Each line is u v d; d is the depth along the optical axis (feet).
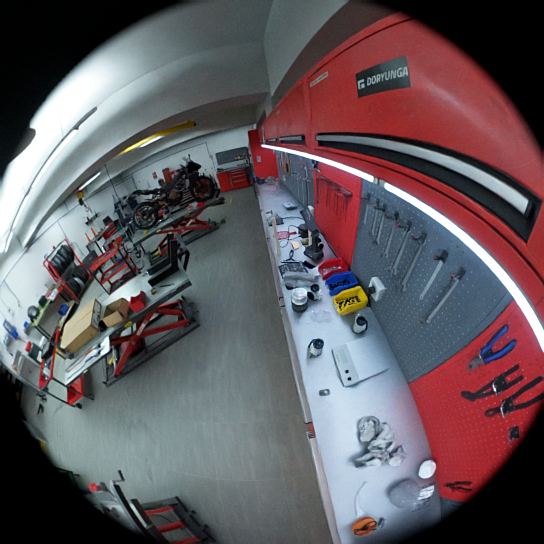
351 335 2.639
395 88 0.390
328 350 2.523
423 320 1.509
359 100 0.679
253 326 6.628
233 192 20.427
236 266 9.384
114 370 4.760
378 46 0.239
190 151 17.830
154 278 5.252
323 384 2.155
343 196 3.073
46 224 5.635
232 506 1.910
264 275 8.614
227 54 2.430
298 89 1.399
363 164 0.976
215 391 4.864
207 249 11.090
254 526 1.333
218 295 8.003
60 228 7.563
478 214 0.329
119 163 10.643
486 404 0.501
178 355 5.881
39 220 3.263
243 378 5.176
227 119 11.135
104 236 13.377
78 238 10.244
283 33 1.119
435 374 1.328
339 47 0.445
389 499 0.642
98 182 10.824
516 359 0.340
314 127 1.482
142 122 3.449
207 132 11.597
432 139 0.395
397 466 1.017
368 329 2.658
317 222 5.120
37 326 3.880
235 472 2.868
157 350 5.873
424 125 0.391
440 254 1.247
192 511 1.451
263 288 8.004
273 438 3.694
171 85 2.814
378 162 0.821
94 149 3.191
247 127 17.217
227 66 2.827
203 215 15.979
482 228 0.326
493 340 0.601
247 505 1.984
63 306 7.467
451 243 1.080
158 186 19.830
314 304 3.189
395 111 0.493
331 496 0.933
